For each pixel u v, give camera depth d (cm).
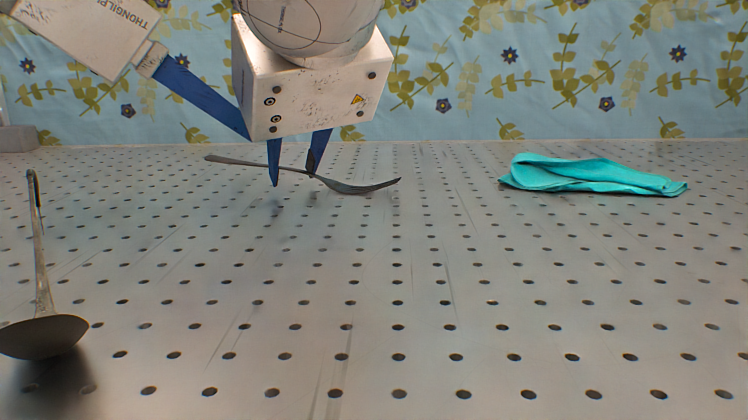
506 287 28.2
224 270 31.2
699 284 28.1
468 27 68.1
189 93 38.6
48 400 19.5
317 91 35.5
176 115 73.2
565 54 68.7
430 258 32.4
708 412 18.2
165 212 42.9
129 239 36.7
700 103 70.0
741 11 66.2
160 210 43.5
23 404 19.3
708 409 18.3
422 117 72.0
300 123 38.0
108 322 25.2
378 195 46.8
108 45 33.8
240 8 24.5
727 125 70.7
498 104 71.1
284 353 22.5
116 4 33.4
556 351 22.2
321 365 21.5
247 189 49.8
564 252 32.9
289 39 24.7
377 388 20.0
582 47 68.4
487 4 67.2
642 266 30.6
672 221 38.4
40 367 21.6
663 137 71.6
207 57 70.6
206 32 69.6
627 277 29.1
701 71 68.7
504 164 58.5
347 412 18.6
